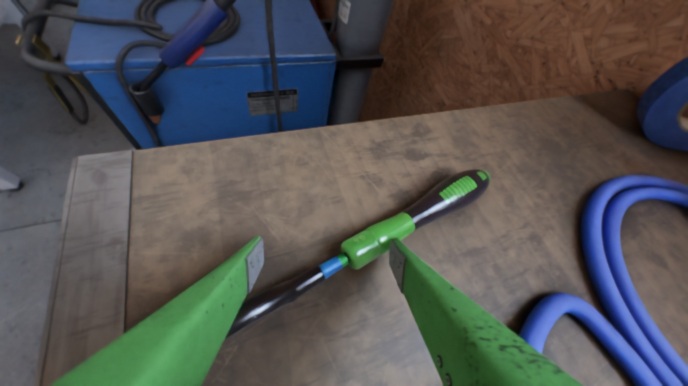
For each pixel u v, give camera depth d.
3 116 1.089
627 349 0.153
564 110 0.297
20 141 1.048
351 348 0.137
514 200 0.212
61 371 0.111
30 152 1.033
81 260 0.133
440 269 0.169
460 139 0.238
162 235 0.148
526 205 0.211
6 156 1.008
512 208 0.207
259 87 0.618
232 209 0.163
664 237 0.223
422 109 0.778
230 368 0.123
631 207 0.234
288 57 0.577
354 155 0.204
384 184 0.195
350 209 0.179
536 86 0.468
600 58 0.379
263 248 0.154
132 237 0.144
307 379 0.126
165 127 0.627
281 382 0.124
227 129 0.697
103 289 0.129
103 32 0.502
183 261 0.143
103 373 0.055
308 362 0.130
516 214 0.205
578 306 0.161
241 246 0.153
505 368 0.059
